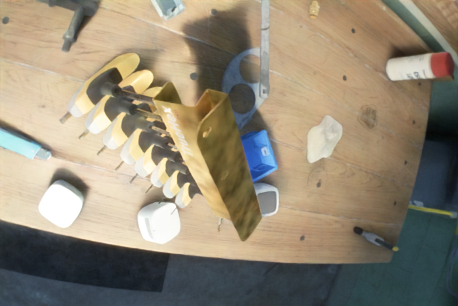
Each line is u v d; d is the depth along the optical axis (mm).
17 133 406
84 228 476
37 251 1208
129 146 434
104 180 483
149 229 467
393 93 761
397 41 712
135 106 414
